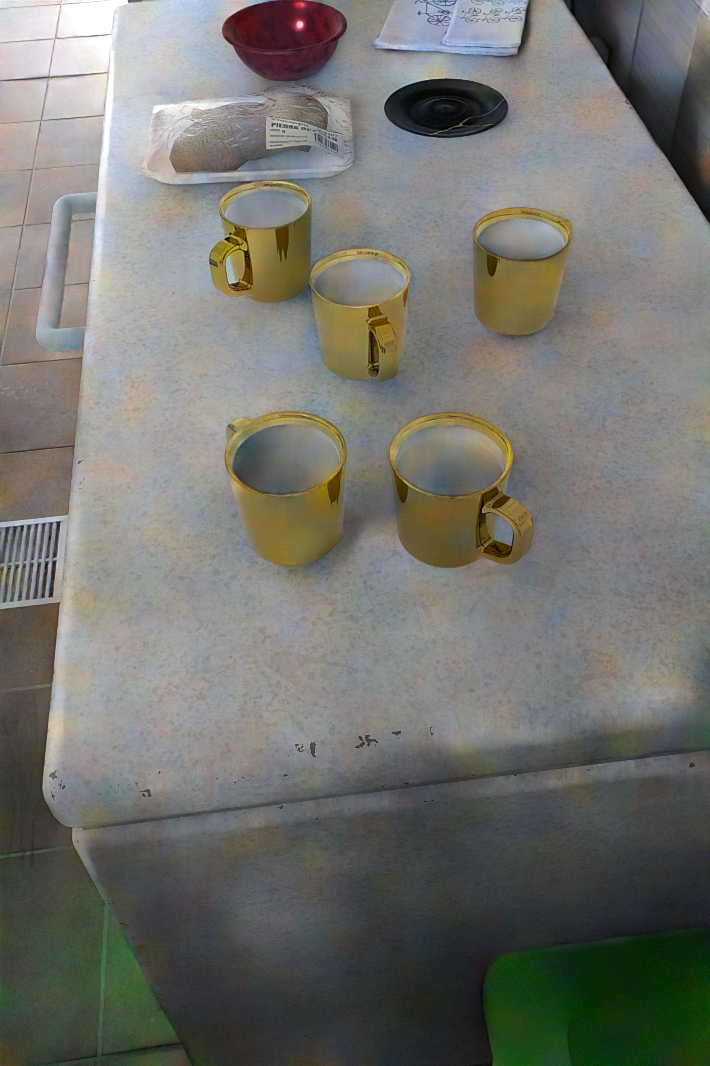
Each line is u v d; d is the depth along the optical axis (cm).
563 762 69.6
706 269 100.9
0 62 340.9
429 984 101.0
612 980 81.4
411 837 75.5
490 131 121.2
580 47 135.7
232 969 91.1
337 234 107.3
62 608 75.2
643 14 149.3
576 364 91.7
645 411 87.2
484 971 100.1
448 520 70.3
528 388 89.7
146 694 69.4
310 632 72.5
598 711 67.5
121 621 73.7
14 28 359.2
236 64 135.6
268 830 71.7
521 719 67.3
